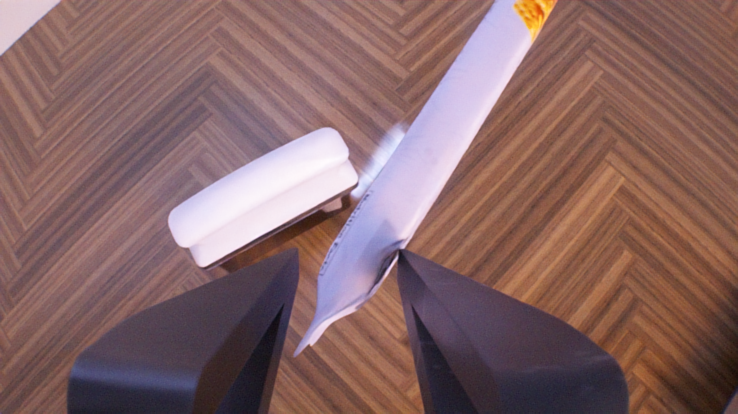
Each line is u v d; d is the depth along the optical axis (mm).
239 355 90
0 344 457
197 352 76
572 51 535
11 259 487
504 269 462
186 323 86
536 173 491
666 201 474
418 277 120
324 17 563
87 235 492
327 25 559
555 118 509
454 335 92
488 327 89
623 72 524
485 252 468
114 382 68
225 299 99
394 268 467
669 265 454
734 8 551
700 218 467
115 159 519
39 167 522
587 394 70
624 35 540
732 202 470
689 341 429
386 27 555
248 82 540
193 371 71
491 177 491
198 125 526
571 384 71
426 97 523
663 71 523
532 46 539
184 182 506
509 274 460
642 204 475
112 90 548
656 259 456
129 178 510
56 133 535
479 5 560
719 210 468
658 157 490
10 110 551
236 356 88
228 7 577
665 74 522
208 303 97
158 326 84
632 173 486
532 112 512
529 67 530
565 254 463
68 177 515
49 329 461
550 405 69
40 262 485
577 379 71
